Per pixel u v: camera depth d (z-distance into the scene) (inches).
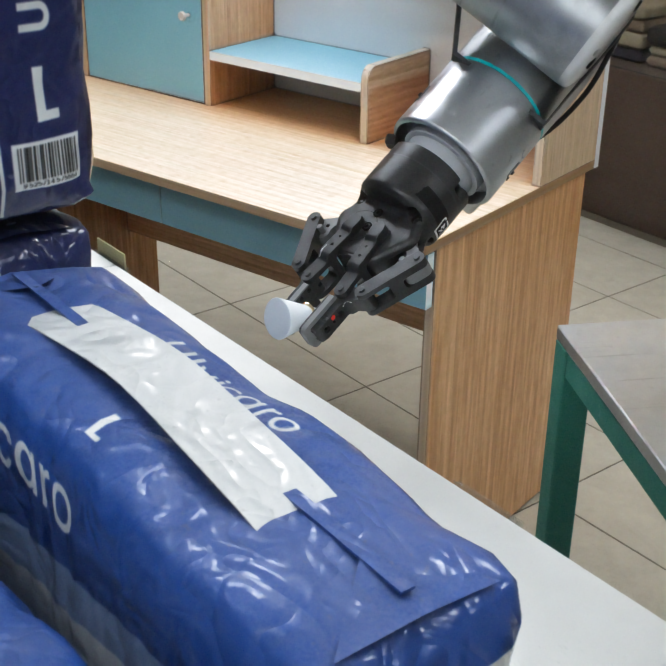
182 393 19.81
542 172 82.25
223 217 83.60
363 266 35.69
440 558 16.16
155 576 16.80
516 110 36.76
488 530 36.09
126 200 89.51
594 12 33.71
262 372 44.93
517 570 34.36
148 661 17.54
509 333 85.64
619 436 43.49
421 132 37.02
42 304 23.28
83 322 22.23
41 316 22.71
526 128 37.14
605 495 98.84
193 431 18.72
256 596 15.56
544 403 94.26
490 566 16.40
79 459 18.88
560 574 34.23
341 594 15.43
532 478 96.69
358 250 35.96
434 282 75.04
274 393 43.49
